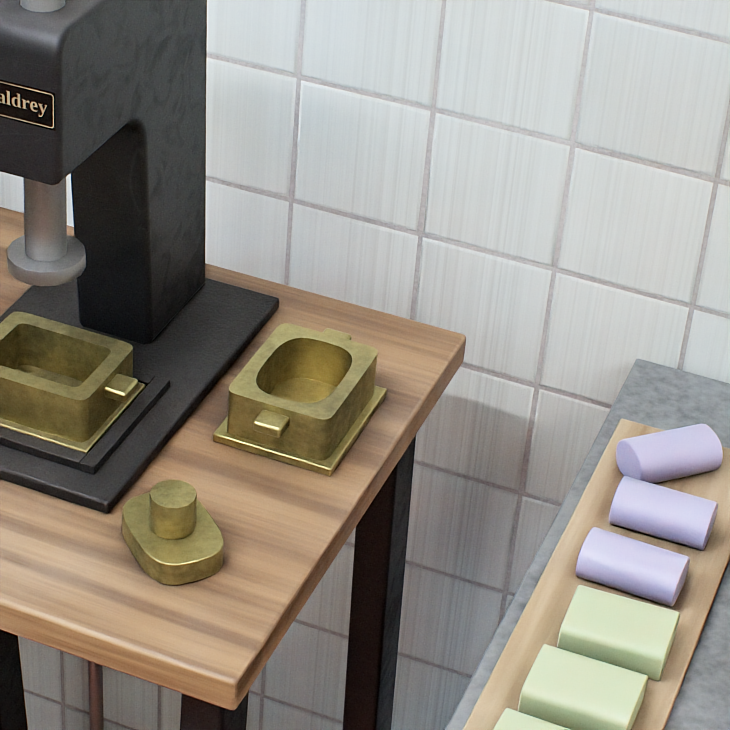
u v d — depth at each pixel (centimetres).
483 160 174.1
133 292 159.4
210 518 143.0
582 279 176.7
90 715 182.6
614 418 169.1
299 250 186.7
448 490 194.9
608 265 174.8
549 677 135.8
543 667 136.6
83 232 157.6
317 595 209.1
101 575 139.9
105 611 136.7
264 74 178.1
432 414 190.8
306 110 178.4
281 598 139.3
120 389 149.8
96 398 149.0
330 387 159.9
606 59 164.5
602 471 160.7
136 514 142.7
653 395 172.4
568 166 171.4
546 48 166.1
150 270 157.9
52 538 142.9
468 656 205.5
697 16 159.4
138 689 228.0
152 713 229.2
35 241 144.4
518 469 190.4
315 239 185.4
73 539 142.9
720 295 172.0
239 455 152.8
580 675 136.2
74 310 165.9
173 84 151.9
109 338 154.3
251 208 186.4
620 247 173.4
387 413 158.9
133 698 229.2
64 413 148.3
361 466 152.8
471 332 184.2
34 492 147.1
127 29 141.2
